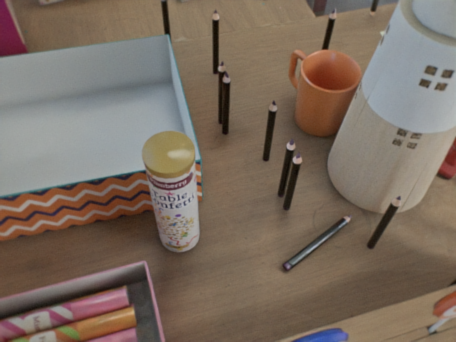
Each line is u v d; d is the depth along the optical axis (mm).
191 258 569
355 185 594
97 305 490
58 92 694
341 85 679
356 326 479
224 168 645
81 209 560
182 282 552
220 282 553
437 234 598
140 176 537
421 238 594
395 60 459
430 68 439
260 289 550
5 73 644
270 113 574
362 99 526
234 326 525
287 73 752
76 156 646
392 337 475
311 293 549
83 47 642
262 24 818
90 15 817
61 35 786
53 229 580
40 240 576
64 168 634
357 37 807
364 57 779
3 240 574
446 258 580
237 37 797
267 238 587
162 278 554
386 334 476
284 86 736
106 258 566
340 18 834
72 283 501
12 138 660
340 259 575
